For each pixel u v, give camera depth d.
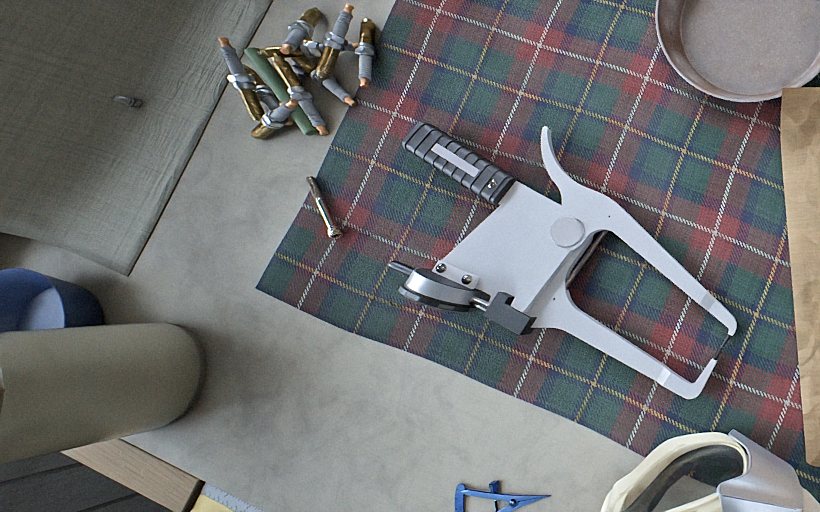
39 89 0.396
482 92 0.411
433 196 0.400
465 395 0.379
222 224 0.407
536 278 0.364
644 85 0.405
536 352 0.379
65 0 0.397
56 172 0.406
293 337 0.391
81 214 0.411
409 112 0.411
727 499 0.279
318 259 0.398
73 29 0.403
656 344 0.376
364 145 0.409
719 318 0.369
